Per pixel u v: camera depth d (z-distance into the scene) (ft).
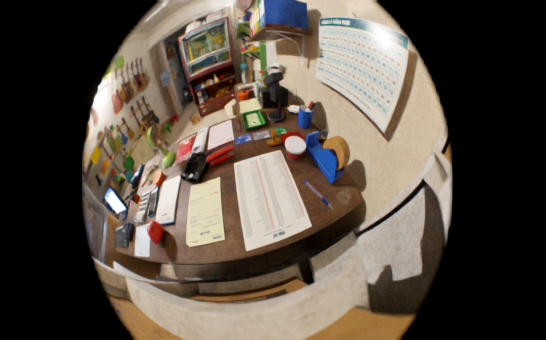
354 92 0.802
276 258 2.953
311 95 1.833
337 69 0.874
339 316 0.198
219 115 7.504
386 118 0.517
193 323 0.189
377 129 0.748
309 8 0.548
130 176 1.368
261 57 3.336
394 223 0.570
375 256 0.810
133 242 0.779
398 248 0.454
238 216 1.110
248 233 1.020
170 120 8.108
